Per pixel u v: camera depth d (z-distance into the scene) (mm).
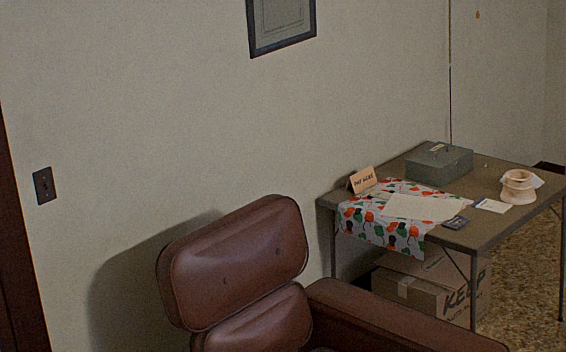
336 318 3261
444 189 3864
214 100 3359
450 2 4208
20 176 2841
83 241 3077
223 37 3318
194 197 3400
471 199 3757
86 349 3194
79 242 3066
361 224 3731
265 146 3612
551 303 4300
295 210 3237
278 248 3137
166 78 3172
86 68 2925
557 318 4173
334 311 3256
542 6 4939
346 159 4002
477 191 3822
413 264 4072
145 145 3175
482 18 4529
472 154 4000
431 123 4414
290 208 3216
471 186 3871
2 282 2881
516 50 4842
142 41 3060
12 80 2742
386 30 3994
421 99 4307
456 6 4341
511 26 4749
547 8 4978
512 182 3671
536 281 4479
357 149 4041
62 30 2827
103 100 3002
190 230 3425
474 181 3915
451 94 4483
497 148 4932
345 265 4179
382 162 4199
